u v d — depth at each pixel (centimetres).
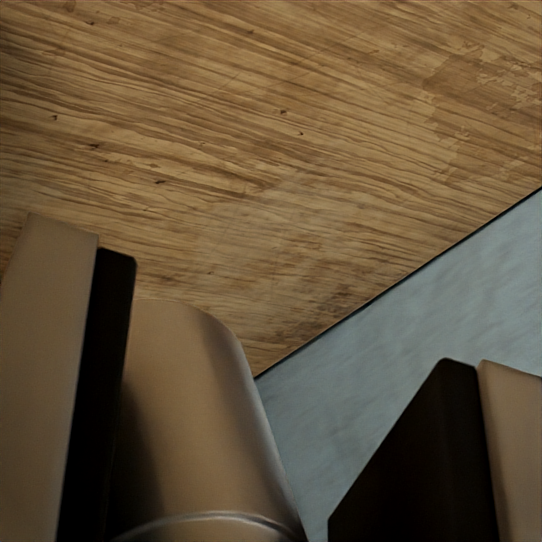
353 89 33.9
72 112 31.7
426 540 6.0
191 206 36.7
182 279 40.1
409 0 31.4
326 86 33.5
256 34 31.0
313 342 47.1
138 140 33.4
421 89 34.7
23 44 29.1
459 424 6.2
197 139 34.0
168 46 30.5
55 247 5.8
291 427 47.1
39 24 28.7
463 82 35.0
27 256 5.7
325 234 40.0
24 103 30.9
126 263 6.0
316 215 38.9
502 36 33.6
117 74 30.9
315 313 44.5
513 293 41.8
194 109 32.9
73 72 30.4
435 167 38.3
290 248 40.2
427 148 37.3
